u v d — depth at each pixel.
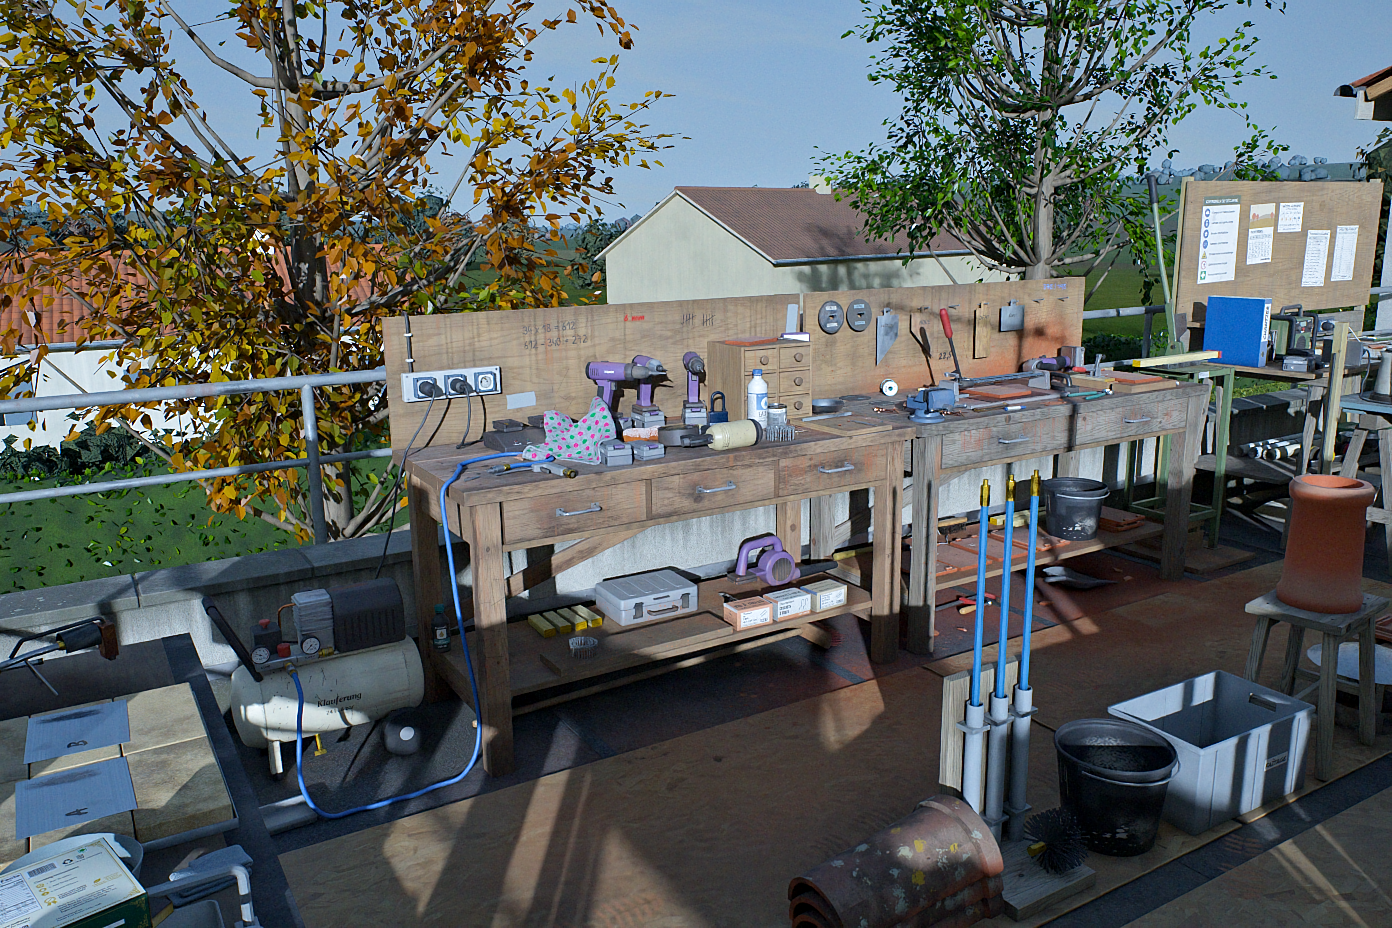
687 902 2.467
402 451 3.378
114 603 3.103
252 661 3.088
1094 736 2.801
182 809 1.337
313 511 3.614
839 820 2.792
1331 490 2.891
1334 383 4.622
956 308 4.529
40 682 1.790
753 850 2.666
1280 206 5.539
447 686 3.563
